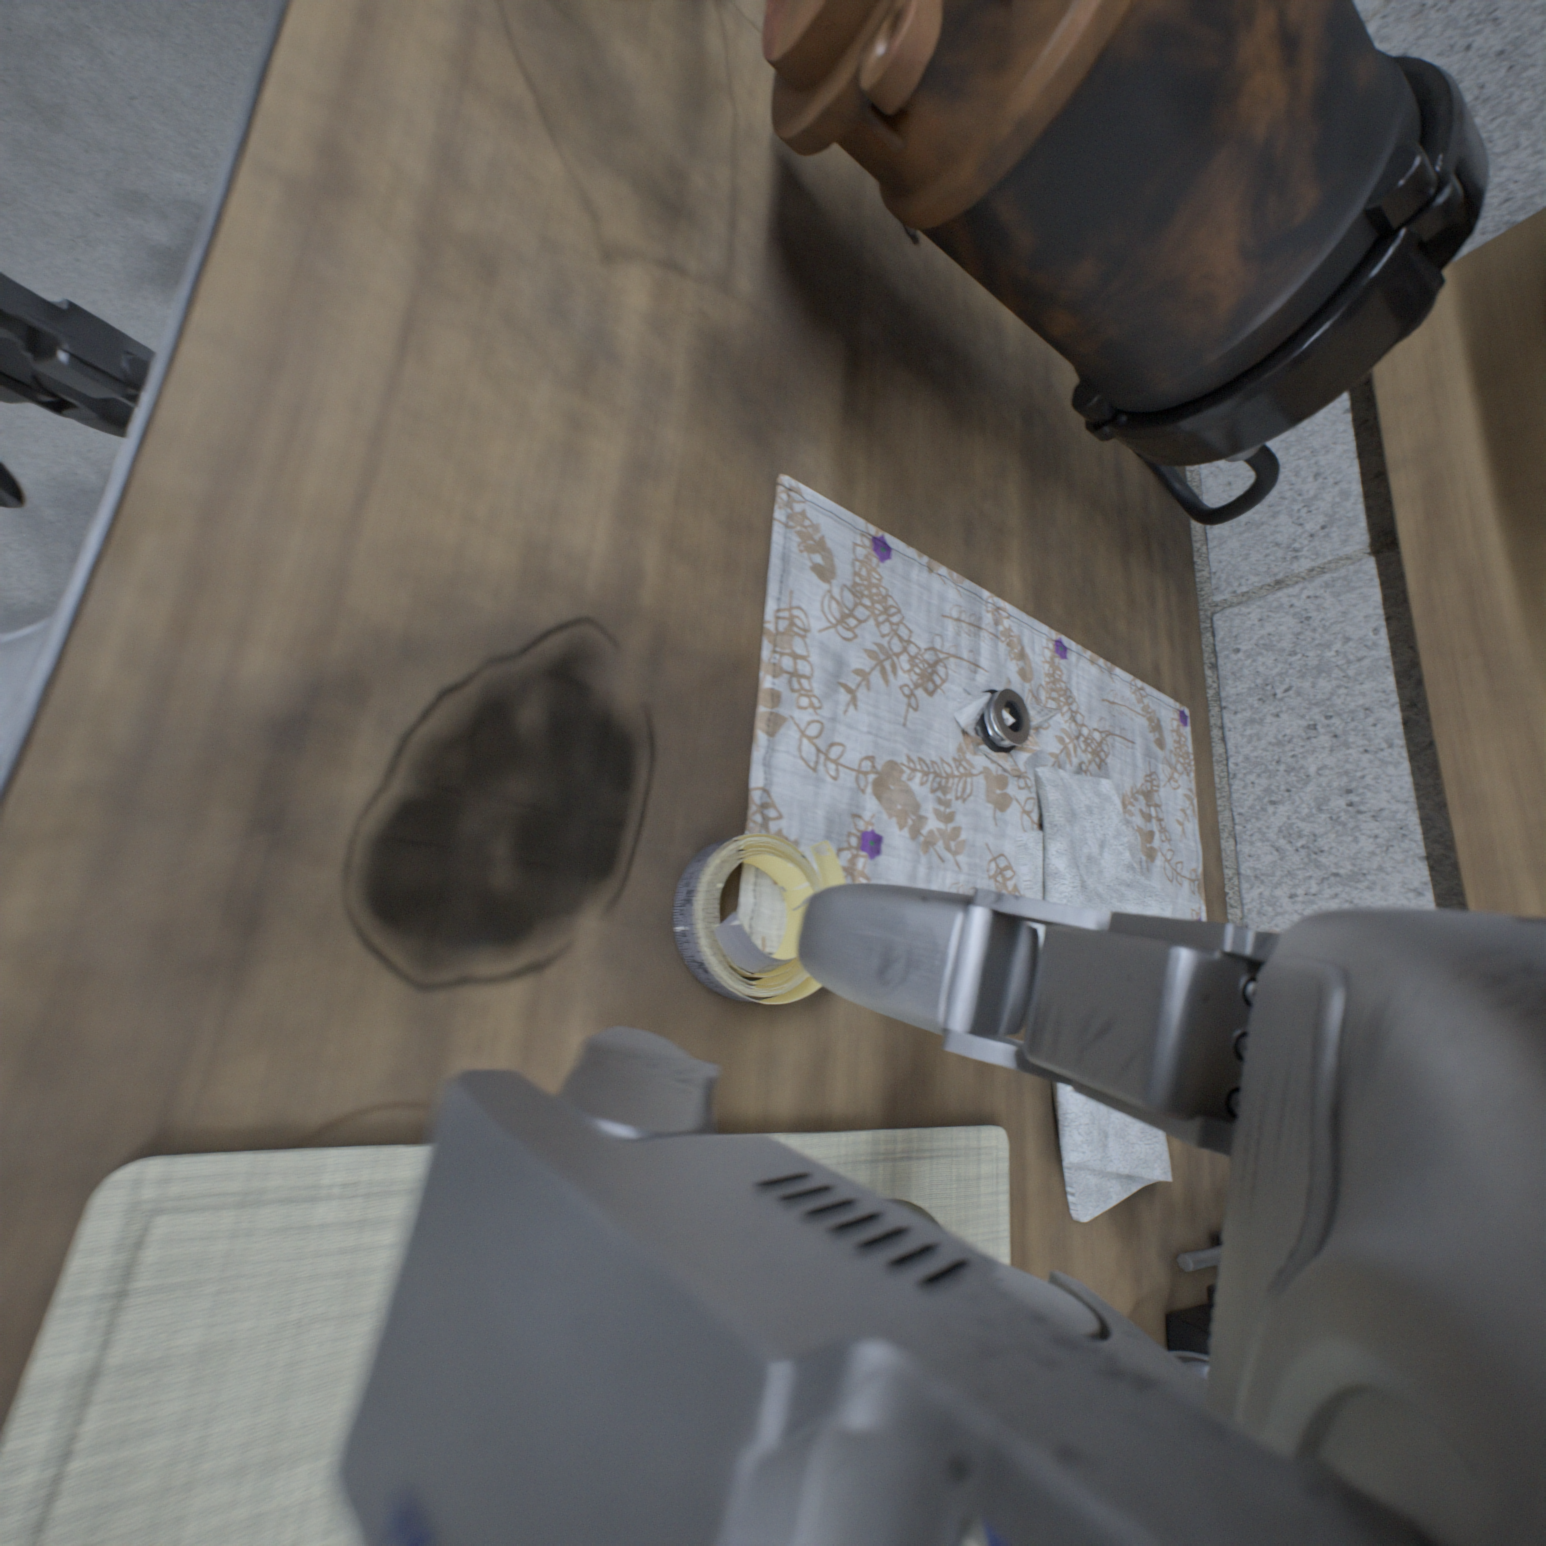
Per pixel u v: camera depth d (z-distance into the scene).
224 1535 0.160
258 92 0.225
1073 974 0.096
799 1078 0.271
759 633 0.299
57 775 0.169
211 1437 0.161
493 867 0.220
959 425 0.415
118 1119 0.164
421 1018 0.202
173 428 0.194
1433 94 0.303
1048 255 0.299
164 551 0.188
